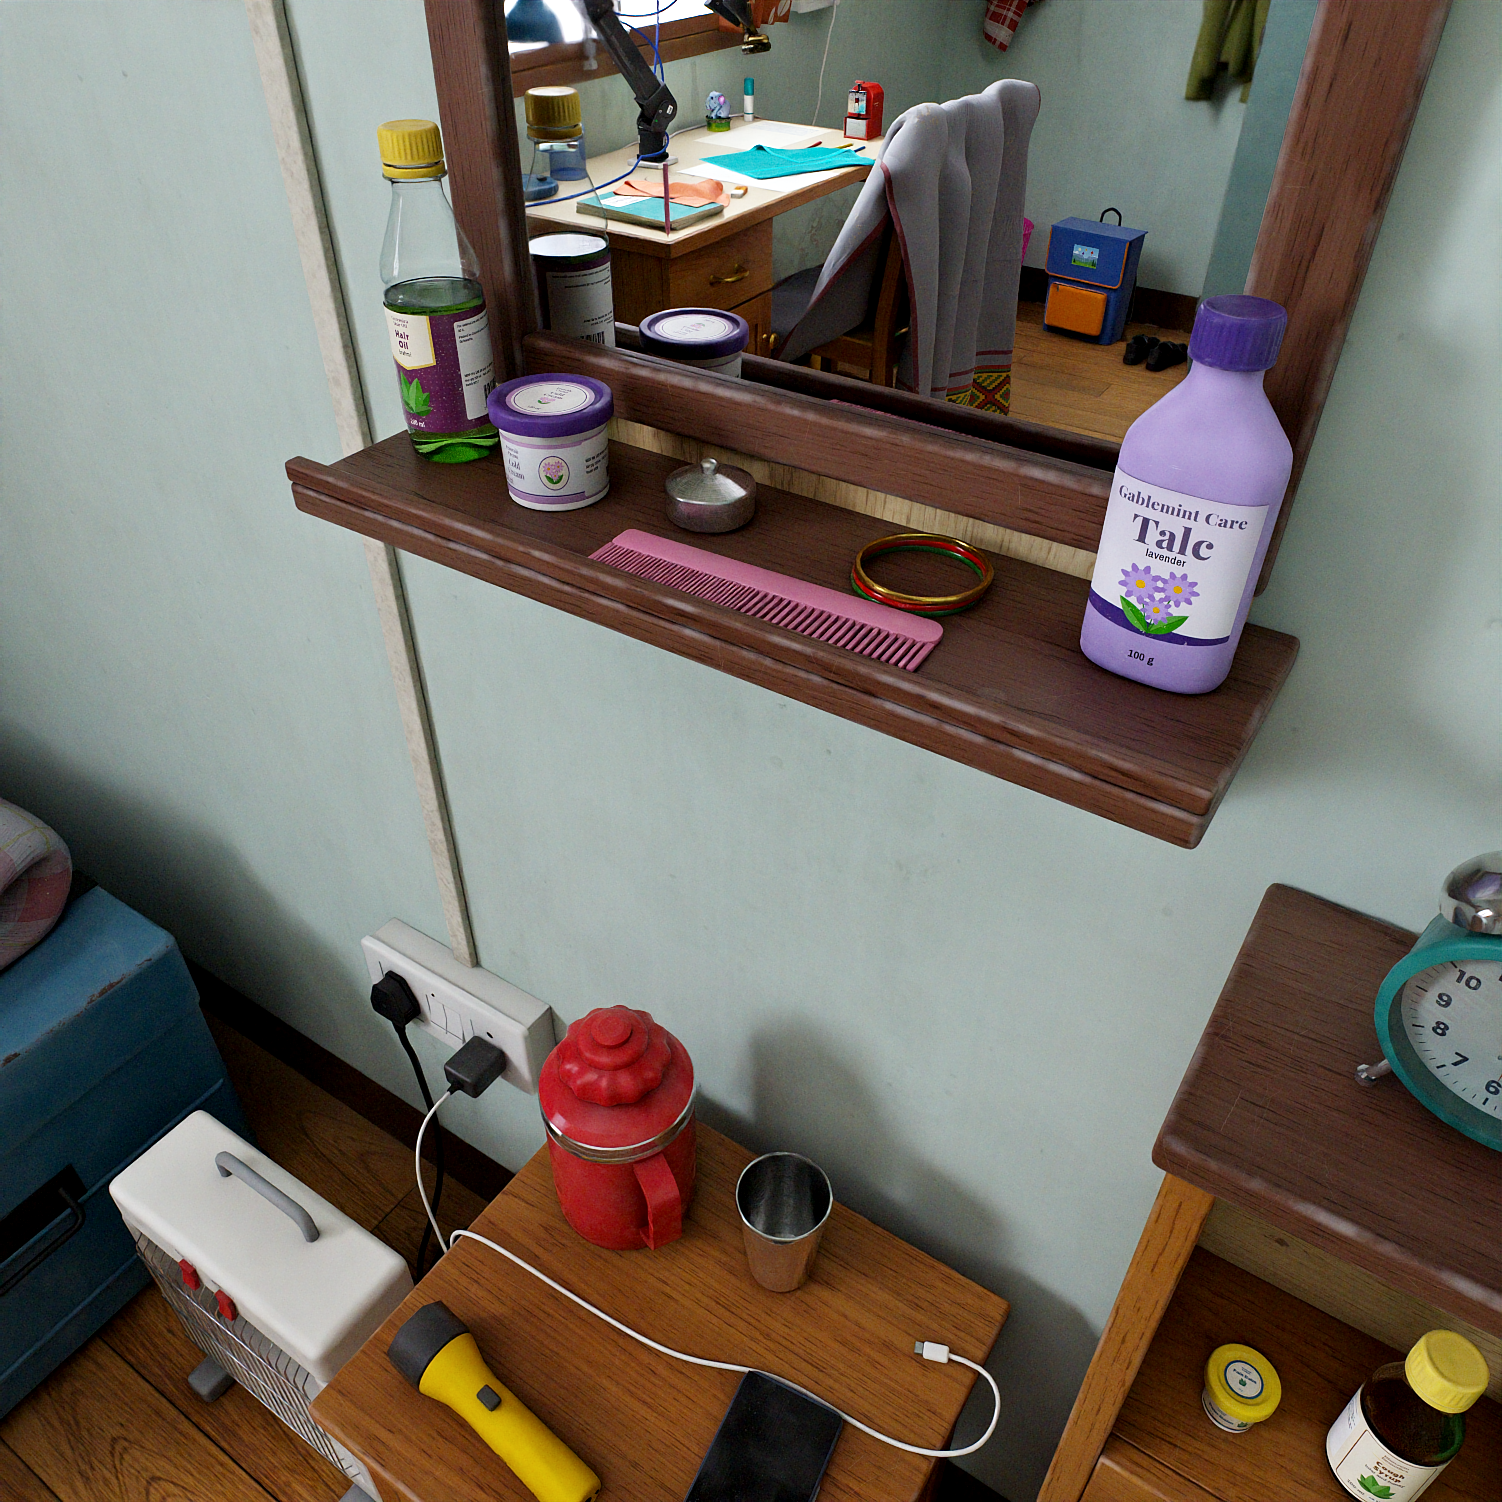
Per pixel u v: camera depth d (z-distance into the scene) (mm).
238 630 1088
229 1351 1291
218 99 742
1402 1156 482
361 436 824
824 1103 958
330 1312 1037
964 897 745
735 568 568
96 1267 1310
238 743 1214
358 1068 1522
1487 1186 472
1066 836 673
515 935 1099
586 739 879
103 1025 1198
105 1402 1321
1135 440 452
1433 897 567
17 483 1183
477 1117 1385
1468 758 523
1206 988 674
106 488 1086
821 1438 801
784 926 864
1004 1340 994
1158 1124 755
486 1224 931
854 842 775
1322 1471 667
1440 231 429
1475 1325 447
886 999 842
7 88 856
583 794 918
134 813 1489
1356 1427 633
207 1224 1101
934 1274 901
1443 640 503
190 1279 1097
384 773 1077
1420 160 422
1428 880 564
